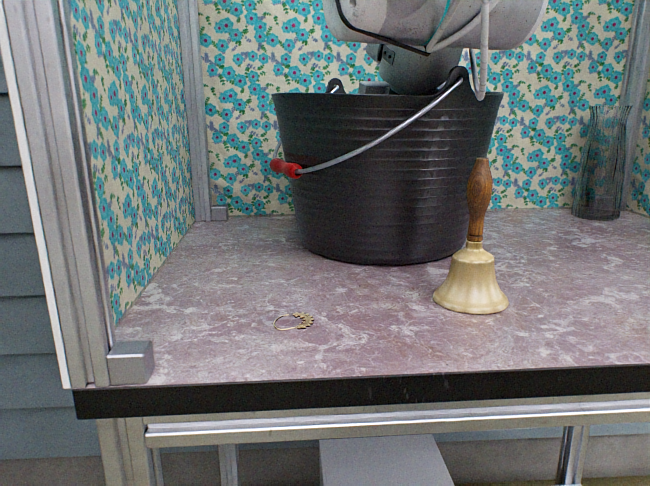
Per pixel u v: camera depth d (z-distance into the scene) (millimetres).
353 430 437
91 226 379
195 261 709
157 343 470
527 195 1001
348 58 904
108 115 498
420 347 457
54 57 327
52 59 327
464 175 646
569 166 989
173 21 804
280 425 435
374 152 604
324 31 888
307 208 698
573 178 997
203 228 893
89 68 454
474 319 513
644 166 936
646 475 1493
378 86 704
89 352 390
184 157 858
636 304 545
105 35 497
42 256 365
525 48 919
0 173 1156
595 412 450
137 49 603
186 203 863
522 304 549
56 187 358
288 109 653
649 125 920
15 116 336
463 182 652
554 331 485
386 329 493
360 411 432
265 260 710
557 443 1444
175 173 786
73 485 1409
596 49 928
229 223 927
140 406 405
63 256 367
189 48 860
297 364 430
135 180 580
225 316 527
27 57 326
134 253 568
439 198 640
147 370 403
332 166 633
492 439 1420
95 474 1401
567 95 949
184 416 422
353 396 416
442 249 682
